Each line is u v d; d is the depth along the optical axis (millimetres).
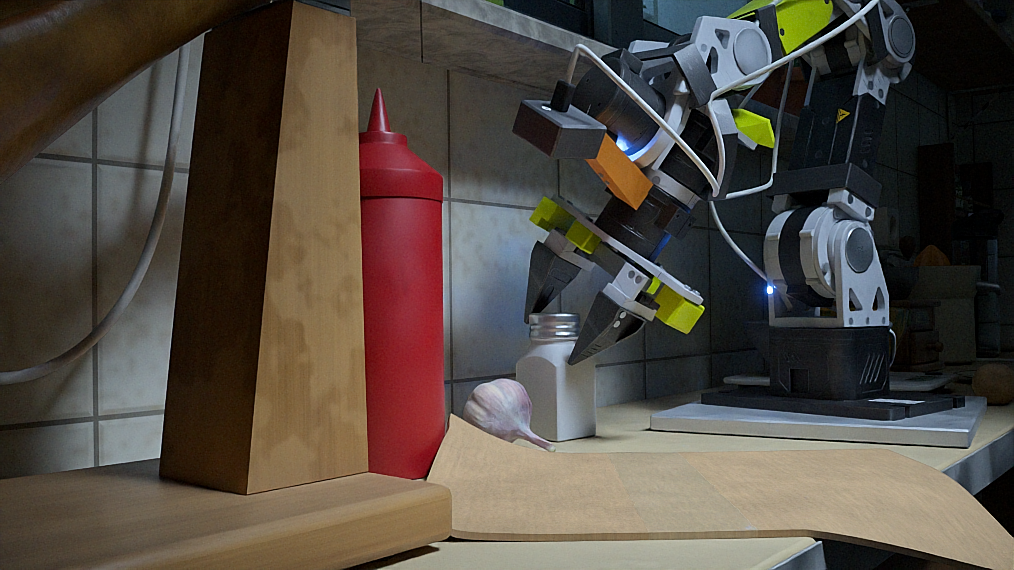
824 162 762
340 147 406
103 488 380
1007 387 836
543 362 688
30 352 496
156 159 557
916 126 1778
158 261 557
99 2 321
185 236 420
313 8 396
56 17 303
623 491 480
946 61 1701
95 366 525
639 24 989
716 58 653
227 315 389
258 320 374
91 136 525
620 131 631
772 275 768
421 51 700
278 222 380
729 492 472
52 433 504
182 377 406
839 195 733
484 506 452
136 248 546
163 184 524
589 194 910
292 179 386
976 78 1834
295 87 388
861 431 647
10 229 489
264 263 376
